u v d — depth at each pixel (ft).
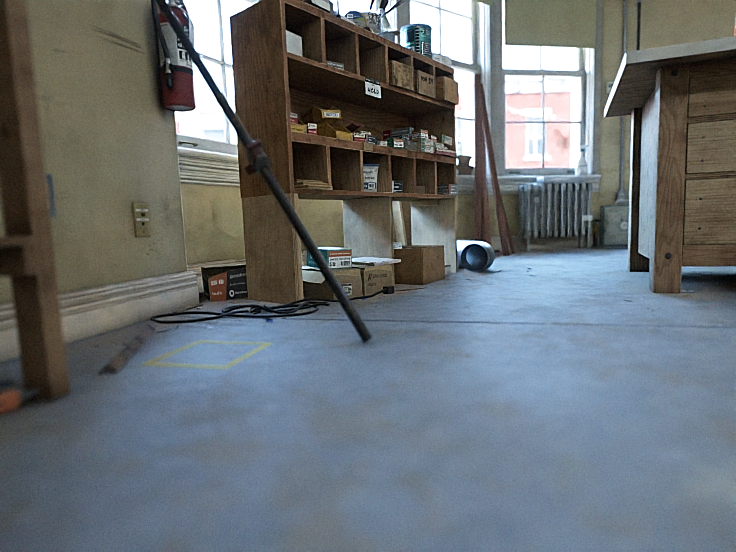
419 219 9.315
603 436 2.157
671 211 5.758
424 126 9.021
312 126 6.080
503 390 2.773
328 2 6.742
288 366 3.389
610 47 13.993
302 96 7.109
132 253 5.218
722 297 5.470
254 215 6.233
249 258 6.401
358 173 6.754
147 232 5.414
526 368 3.160
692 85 5.538
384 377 3.078
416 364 3.331
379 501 1.716
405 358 3.486
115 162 4.993
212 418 2.514
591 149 14.311
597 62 14.020
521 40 13.461
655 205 5.835
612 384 2.809
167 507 1.725
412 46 7.923
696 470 1.848
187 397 2.838
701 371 2.982
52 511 1.725
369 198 7.520
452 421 2.373
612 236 14.082
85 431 2.406
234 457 2.081
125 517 1.673
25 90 2.714
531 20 13.453
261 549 1.484
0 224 3.839
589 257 11.115
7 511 1.734
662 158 5.728
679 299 5.438
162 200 5.687
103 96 4.846
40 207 2.799
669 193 5.744
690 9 13.395
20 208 2.756
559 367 3.157
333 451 2.104
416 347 3.777
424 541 1.494
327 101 7.514
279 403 2.692
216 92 4.271
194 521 1.637
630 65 5.564
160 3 4.405
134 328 4.877
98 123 4.784
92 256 4.705
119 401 2.811
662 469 1.864
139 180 5.325
